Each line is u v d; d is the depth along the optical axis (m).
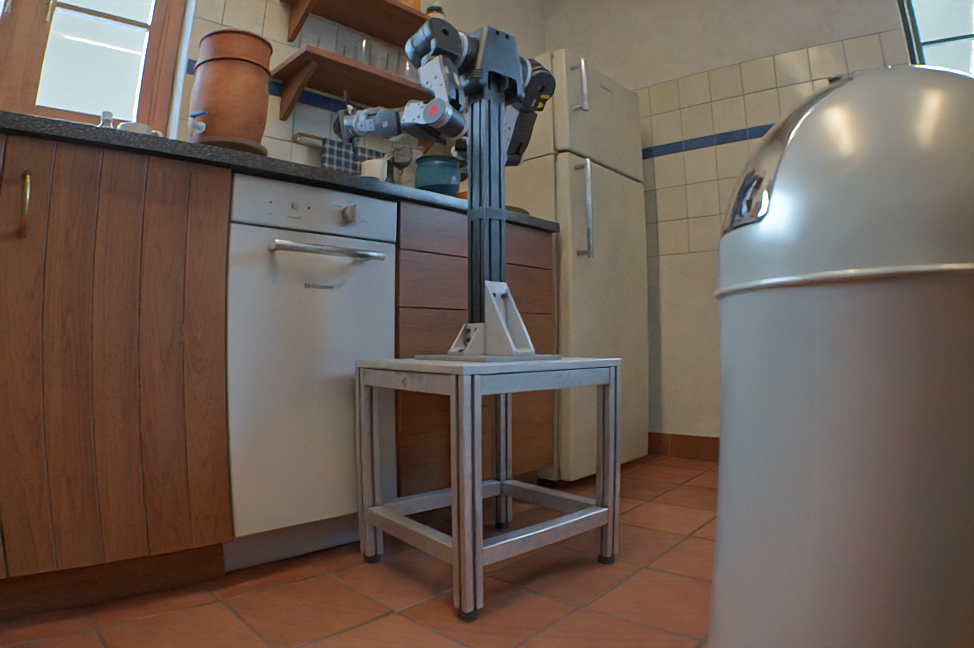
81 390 0.873
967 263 0.278
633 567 1.222
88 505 0.865
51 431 0.828
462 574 0.985
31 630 0.756
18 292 0.795
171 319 1.007
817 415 0.342
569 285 1.918
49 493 0.816
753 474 0.395
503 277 1.290
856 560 0.311
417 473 1.452
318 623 0.948
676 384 2.435
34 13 1.276
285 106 1.782
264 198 1.163
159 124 1.600
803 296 0.354
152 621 0.875
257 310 1.153
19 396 0.790
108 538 0.886
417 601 1.067
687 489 1.880
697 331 2.377
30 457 0.796
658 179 2.510
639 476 2.108
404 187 1.423
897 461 0.298
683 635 0.895
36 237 0.818
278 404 1.182
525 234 1.805
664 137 2.488
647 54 2.540
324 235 1.281
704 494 1.802
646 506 1.706
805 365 0.351
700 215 2.374
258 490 1.134
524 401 1.778
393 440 1.409
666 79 2.476
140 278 0.963
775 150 0.398
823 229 0.340
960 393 0.278
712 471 2.126
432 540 1.060
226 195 1.094
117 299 0.929
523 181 2.059
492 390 1.035
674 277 2.455
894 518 0.296
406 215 1.452
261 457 1.144
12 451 0.774
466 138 1.615
